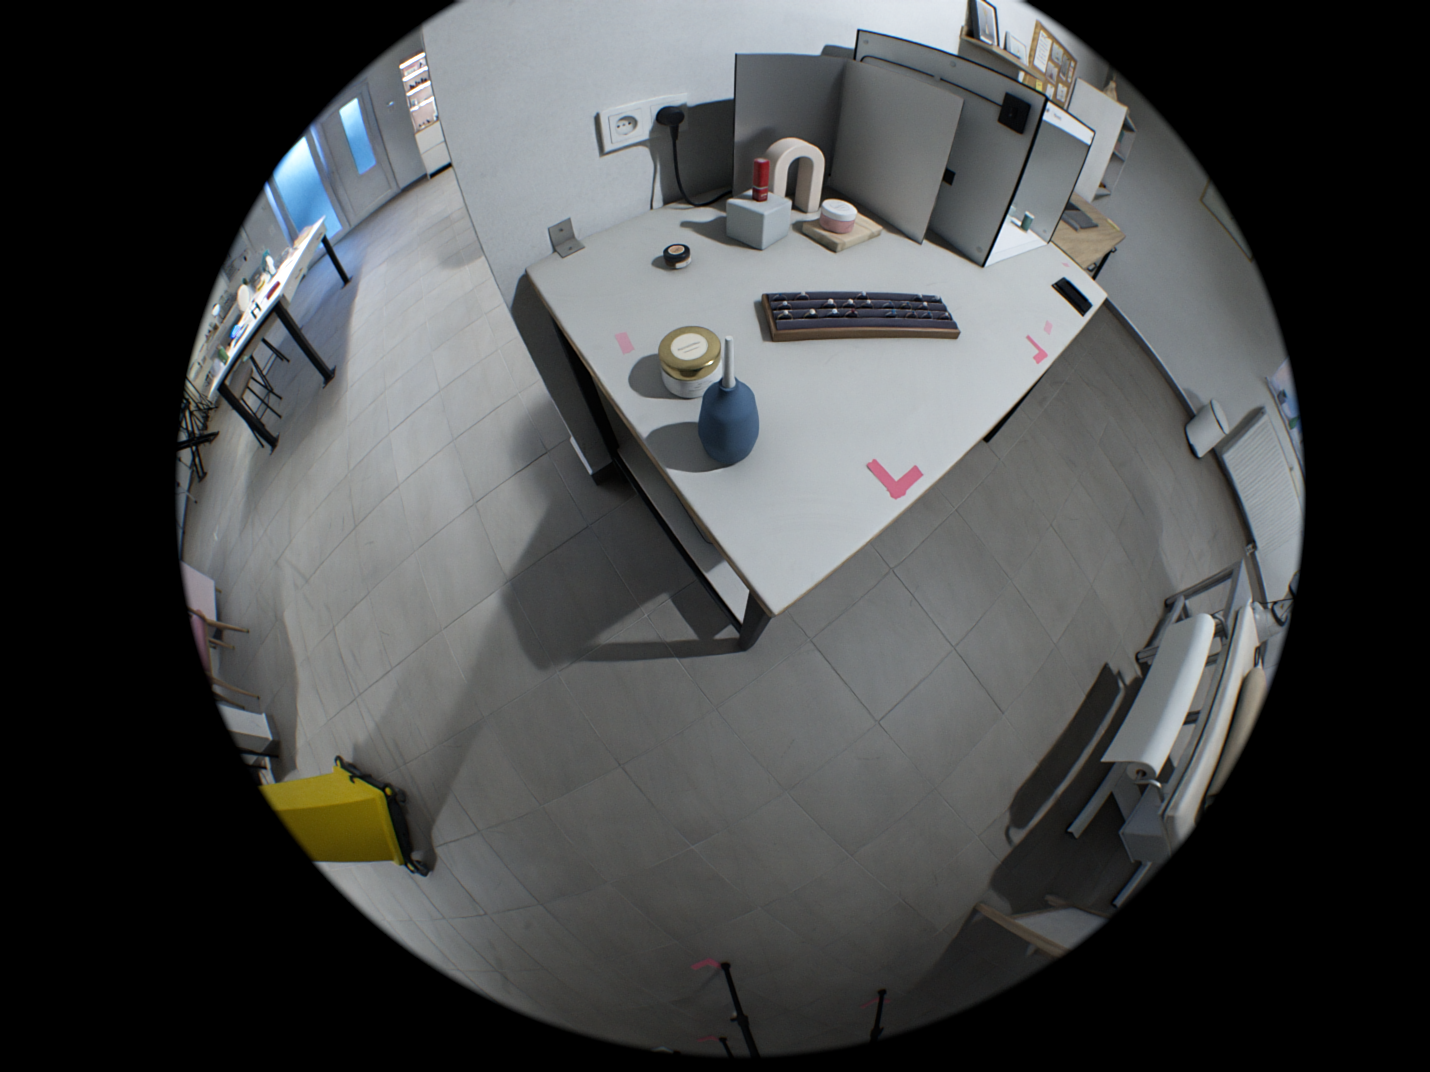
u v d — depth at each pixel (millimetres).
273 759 564
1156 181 829
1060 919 361
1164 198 861
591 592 1119
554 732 951
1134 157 857
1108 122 631
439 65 169
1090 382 1535
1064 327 562
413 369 1462
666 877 779
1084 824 683
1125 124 694
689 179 632
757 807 891
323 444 1306
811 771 935
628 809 872
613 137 462
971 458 1319
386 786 699
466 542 1159
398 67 1089
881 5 329
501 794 845
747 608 558
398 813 677
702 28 332
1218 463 1380
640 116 451
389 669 957
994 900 650
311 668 881
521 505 1216
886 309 500
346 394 1428
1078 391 1498
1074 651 1036
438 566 1121
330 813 384
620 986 509
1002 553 1184
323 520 1150
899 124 456
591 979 510
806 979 563
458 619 1060
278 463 1260
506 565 1138
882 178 576
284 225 1524
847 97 483
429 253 1906
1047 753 896
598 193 553
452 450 1292
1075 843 691
